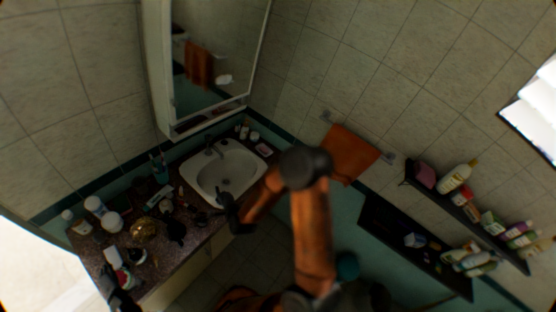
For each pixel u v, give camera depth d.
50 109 0.356
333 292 0.359
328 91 0.884
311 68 0.871
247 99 1.212
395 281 1.293
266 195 0.434
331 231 0.358
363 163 0.884
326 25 0.726
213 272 1.282
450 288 0.730
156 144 0.798
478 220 0.597
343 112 0.896
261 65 1.018
